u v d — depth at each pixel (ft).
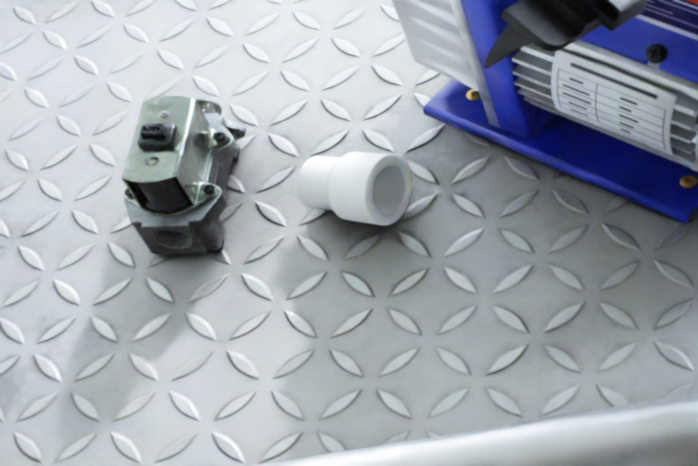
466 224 3.120
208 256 3.207
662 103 2.769
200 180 3.151
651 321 2.904
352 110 3.355
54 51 3.653
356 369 2.978
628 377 2.847
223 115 3.423
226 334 3.086
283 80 3.447
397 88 3.365
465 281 3.042
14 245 3.332
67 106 3.539
